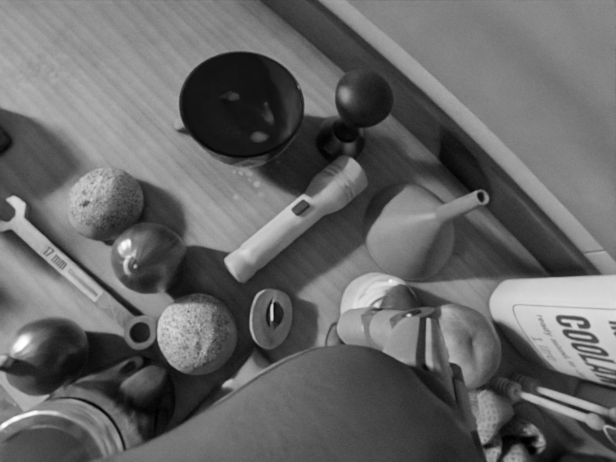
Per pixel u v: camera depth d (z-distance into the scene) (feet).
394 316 0.253
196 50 1.115
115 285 0.880
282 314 0.889
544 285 0.875
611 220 0.806
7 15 1.023
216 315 0.821
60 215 0.897
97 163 0.954
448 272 1.070
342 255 1.019
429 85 1.013
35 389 0.641
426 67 0.920
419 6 0.790
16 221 0.848
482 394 0.824
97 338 0.837
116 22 1.089
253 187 1.024
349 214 1.058
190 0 1.168
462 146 1.029
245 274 0.869
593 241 0.947
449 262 1.080
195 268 0.932
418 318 0.219
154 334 0.834
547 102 0.725
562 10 0.570
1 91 0.953
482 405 0.797
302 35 1.200
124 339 0.849
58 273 0.858
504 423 0.789
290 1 1.100
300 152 1.082
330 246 1.020
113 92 1.021
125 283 0.752
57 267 0.838
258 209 1.009
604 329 0.662
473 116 0.972
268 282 0.959
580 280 0.776
